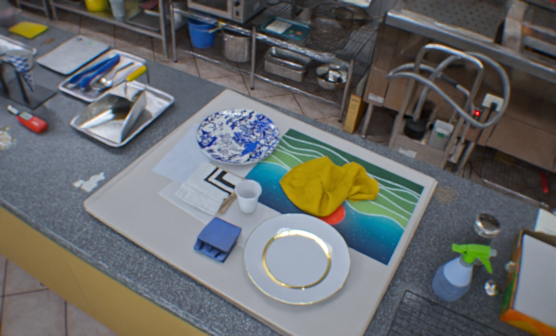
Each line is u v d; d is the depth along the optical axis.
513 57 2.019
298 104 3.060
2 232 1.521
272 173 1.335
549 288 1.073
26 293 1.901
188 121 1.477
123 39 3.527
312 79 3.291
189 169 1.320
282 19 2.946
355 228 1.211
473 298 1.095
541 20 2.272
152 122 1.486
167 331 1.246
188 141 1.406
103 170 1.314
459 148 2.261
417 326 1.032
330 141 1.459
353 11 3.008
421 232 1.240
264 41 3.375
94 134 1.387
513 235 1.253
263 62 3.406
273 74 3.298
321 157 1.399
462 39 2.092
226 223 1.156
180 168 1.320
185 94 1.609
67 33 1.881
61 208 1.198
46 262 1.447
